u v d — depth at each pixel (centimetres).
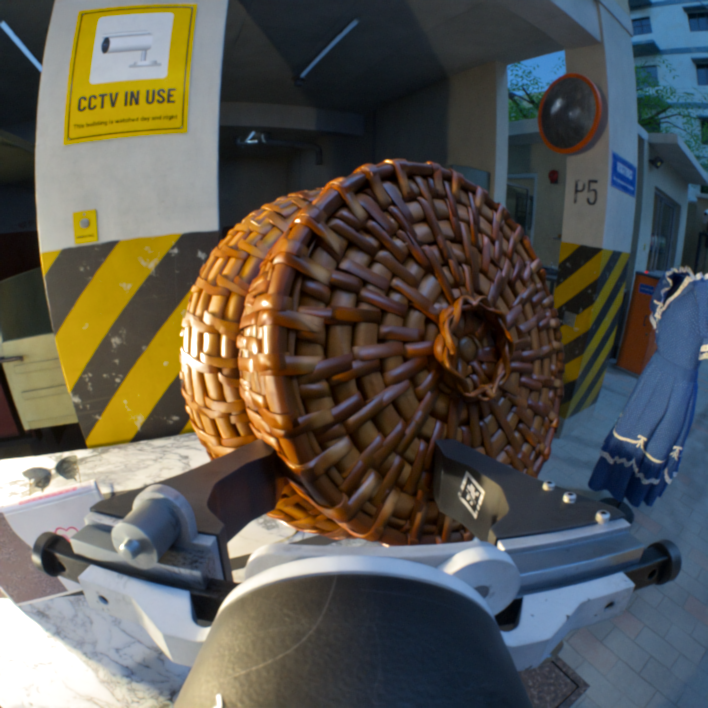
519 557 7.0
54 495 34.4
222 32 59.6
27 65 133.1
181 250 75.5
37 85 167.6
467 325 16.9
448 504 13.1
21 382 90.0
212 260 19.0
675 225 355.1
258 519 60.0
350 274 14.0
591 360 186.6
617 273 173.1
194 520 7.5
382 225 14.8
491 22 158.6
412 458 14.7
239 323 16.9
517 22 151.5
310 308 12.9
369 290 14.2
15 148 87.0
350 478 13.0
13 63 121.5
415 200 16.9
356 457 13.3
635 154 151.6
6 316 88.4
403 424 14.6
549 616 5.4
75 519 36.4
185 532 7.2
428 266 16.0
